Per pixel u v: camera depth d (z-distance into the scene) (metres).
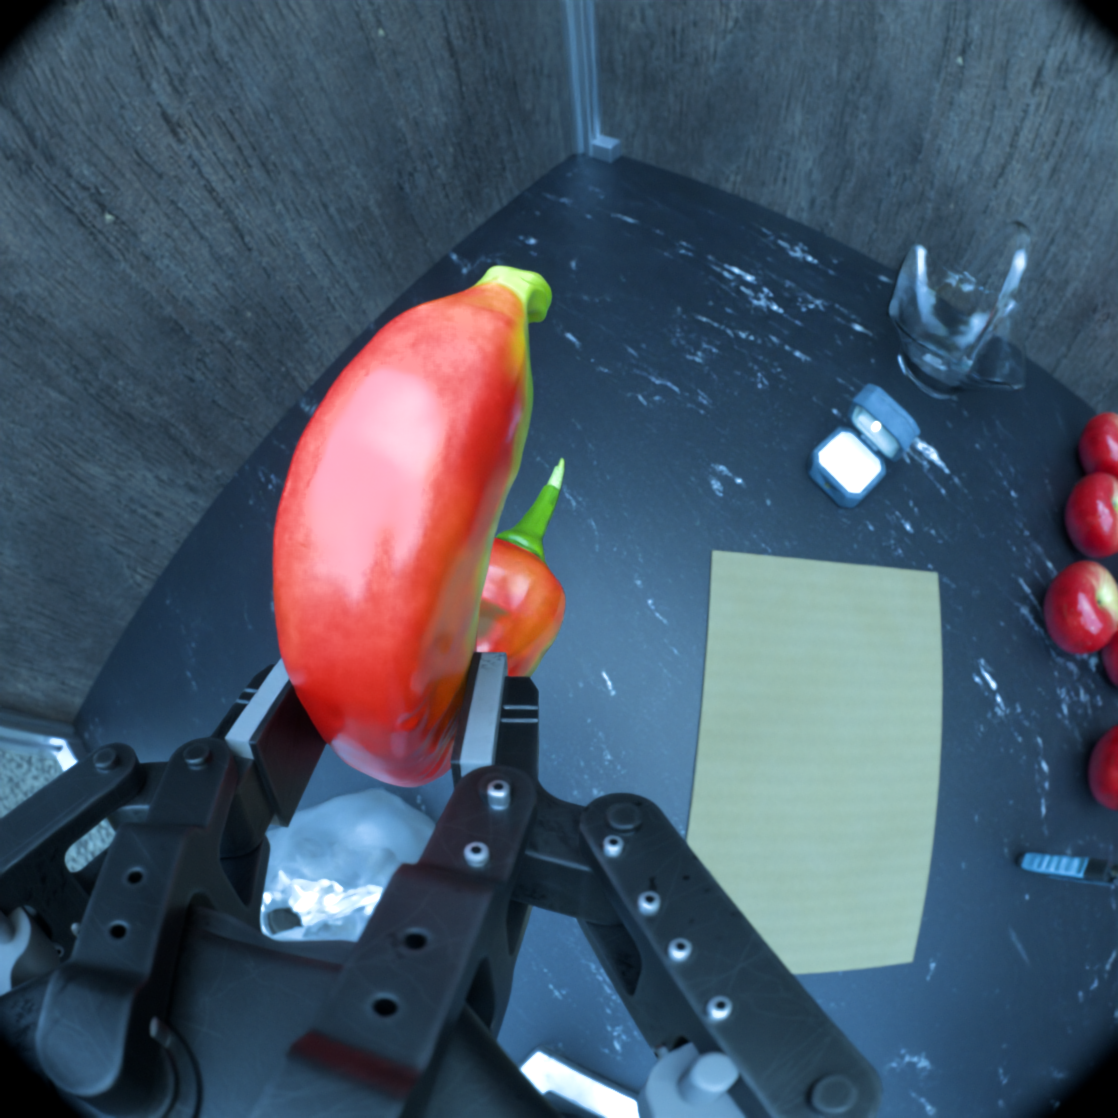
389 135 0.422
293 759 0.099
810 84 0.416
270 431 0.525
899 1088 0.258
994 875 0.325
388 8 0.314
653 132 0.592
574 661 0.425
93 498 0.368
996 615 0.405
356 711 0.084
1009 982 0.280
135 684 0.439
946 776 0.364
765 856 0.357
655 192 0.617
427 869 0.060
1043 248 0.384
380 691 0.080
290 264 0.430
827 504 0.454
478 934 0.051
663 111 0.554
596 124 0.615
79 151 0.203
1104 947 0.264
